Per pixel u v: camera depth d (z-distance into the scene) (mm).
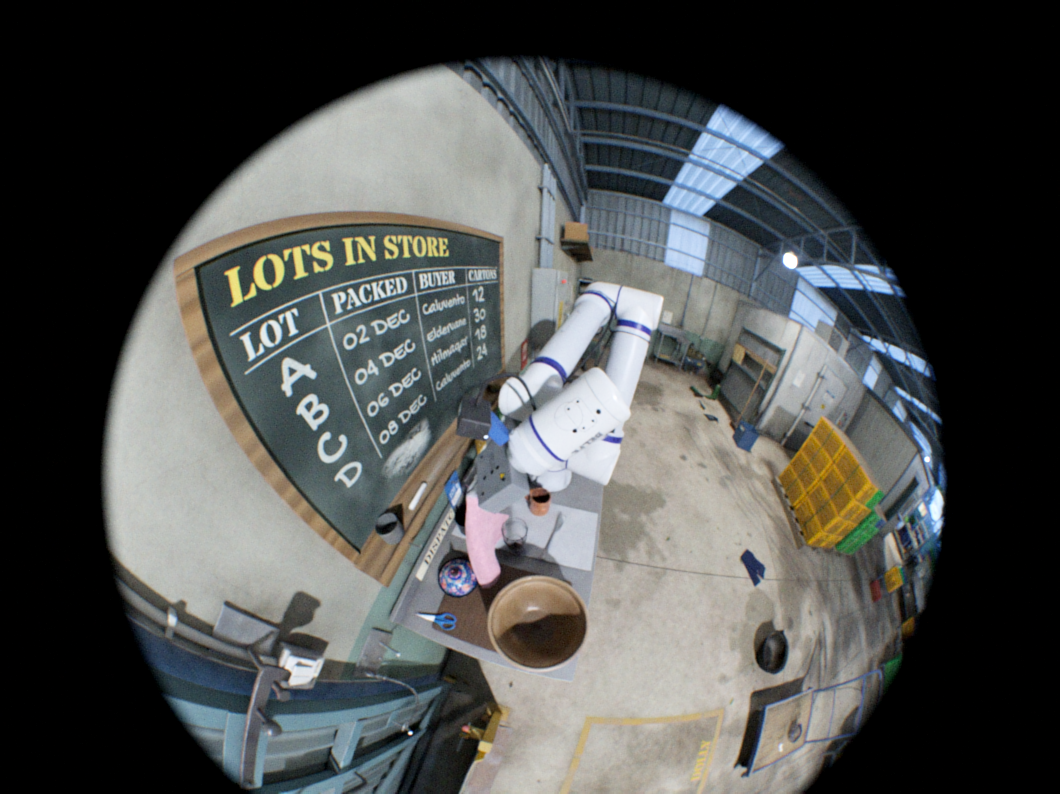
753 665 906
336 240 171
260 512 220
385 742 436
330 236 156
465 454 946
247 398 160
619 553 1751
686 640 1216
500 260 716
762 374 2362
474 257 559
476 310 706
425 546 778
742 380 2947
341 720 240
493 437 371
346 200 134
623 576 1618
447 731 846
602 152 1189
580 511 975
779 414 2718
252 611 177
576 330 551
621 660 1192
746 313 2973
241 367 135
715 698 833
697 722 741
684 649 1171
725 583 1473
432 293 468
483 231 518
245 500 190
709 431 3029
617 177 1863
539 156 695
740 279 2782
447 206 351
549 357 514
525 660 529
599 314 602
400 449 548
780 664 744
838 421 1846
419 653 832
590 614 1434
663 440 2774
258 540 214
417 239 327
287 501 256
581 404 322
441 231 374
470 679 1120
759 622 1149
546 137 565
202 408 96
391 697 484
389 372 439
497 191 481
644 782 489
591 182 2249
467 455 1024
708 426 3130
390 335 401
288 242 100
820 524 1271
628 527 1914
